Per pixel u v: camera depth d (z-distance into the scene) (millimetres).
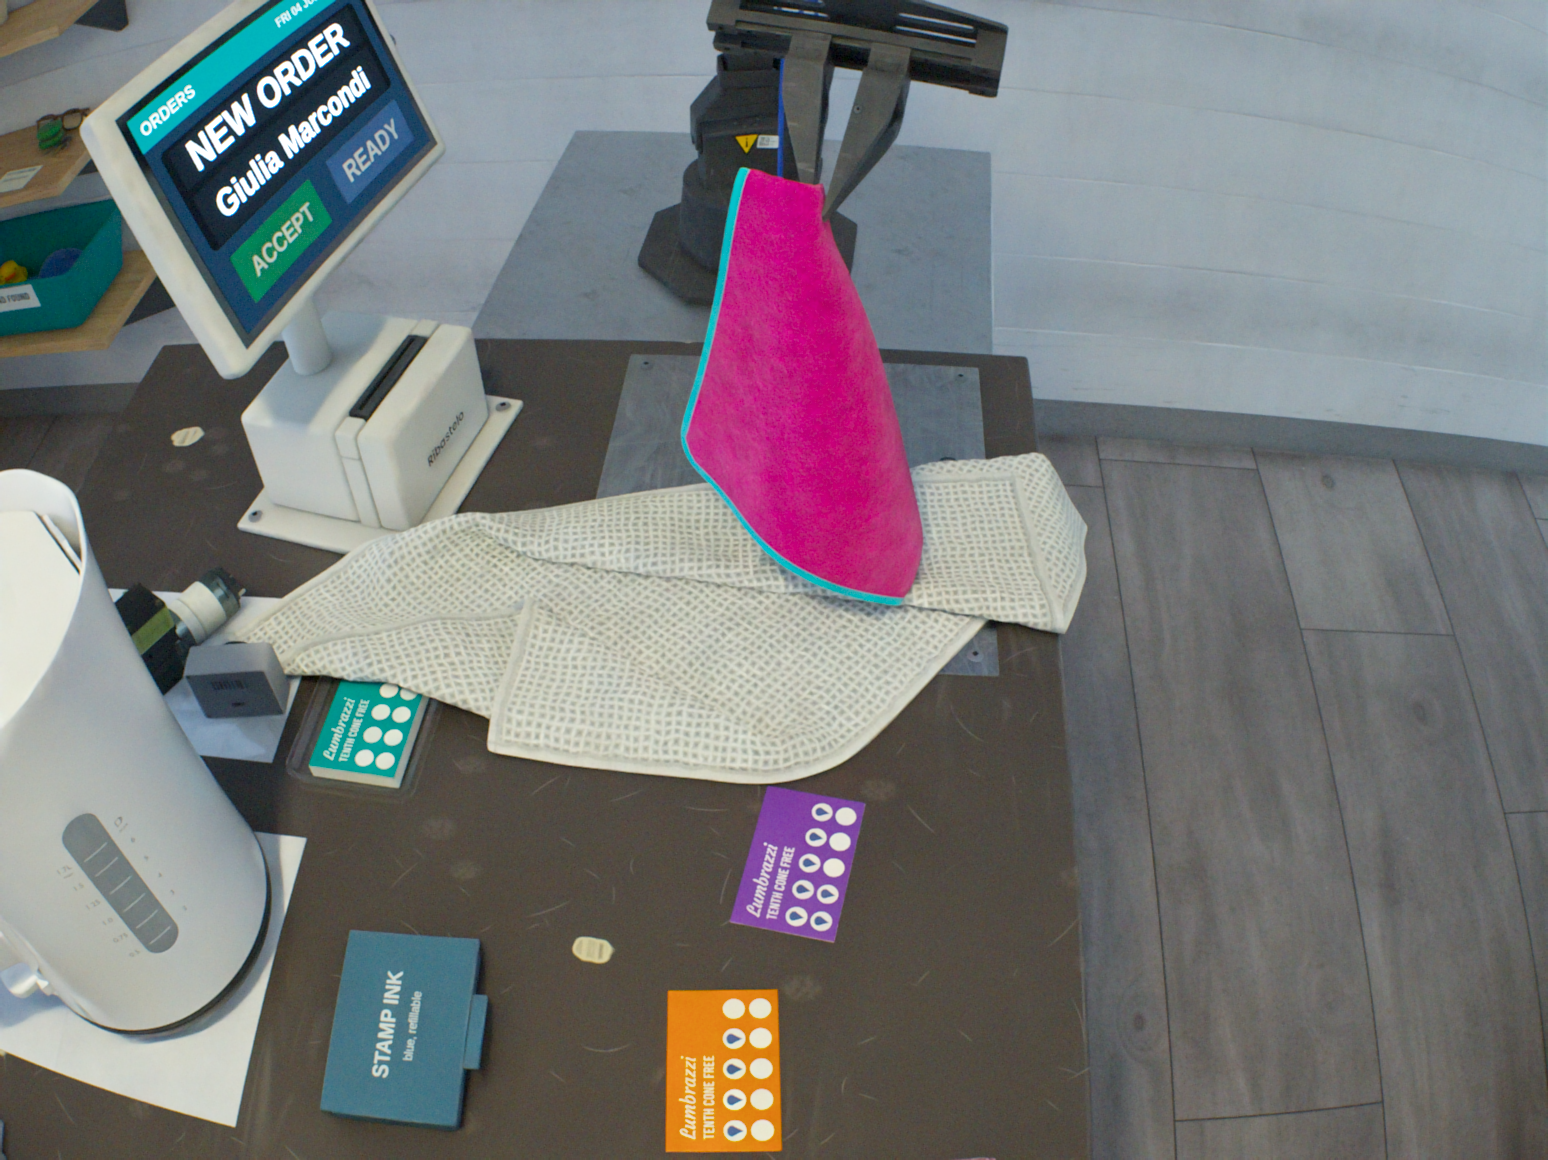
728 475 727
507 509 846
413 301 2147
